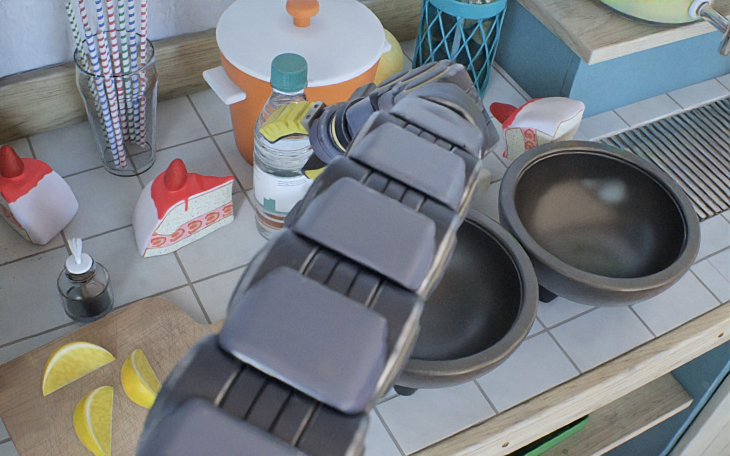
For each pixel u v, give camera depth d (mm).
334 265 306
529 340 835
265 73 836
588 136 1063
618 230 920
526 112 943
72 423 705
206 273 855
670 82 1130
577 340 840
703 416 1226
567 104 934
